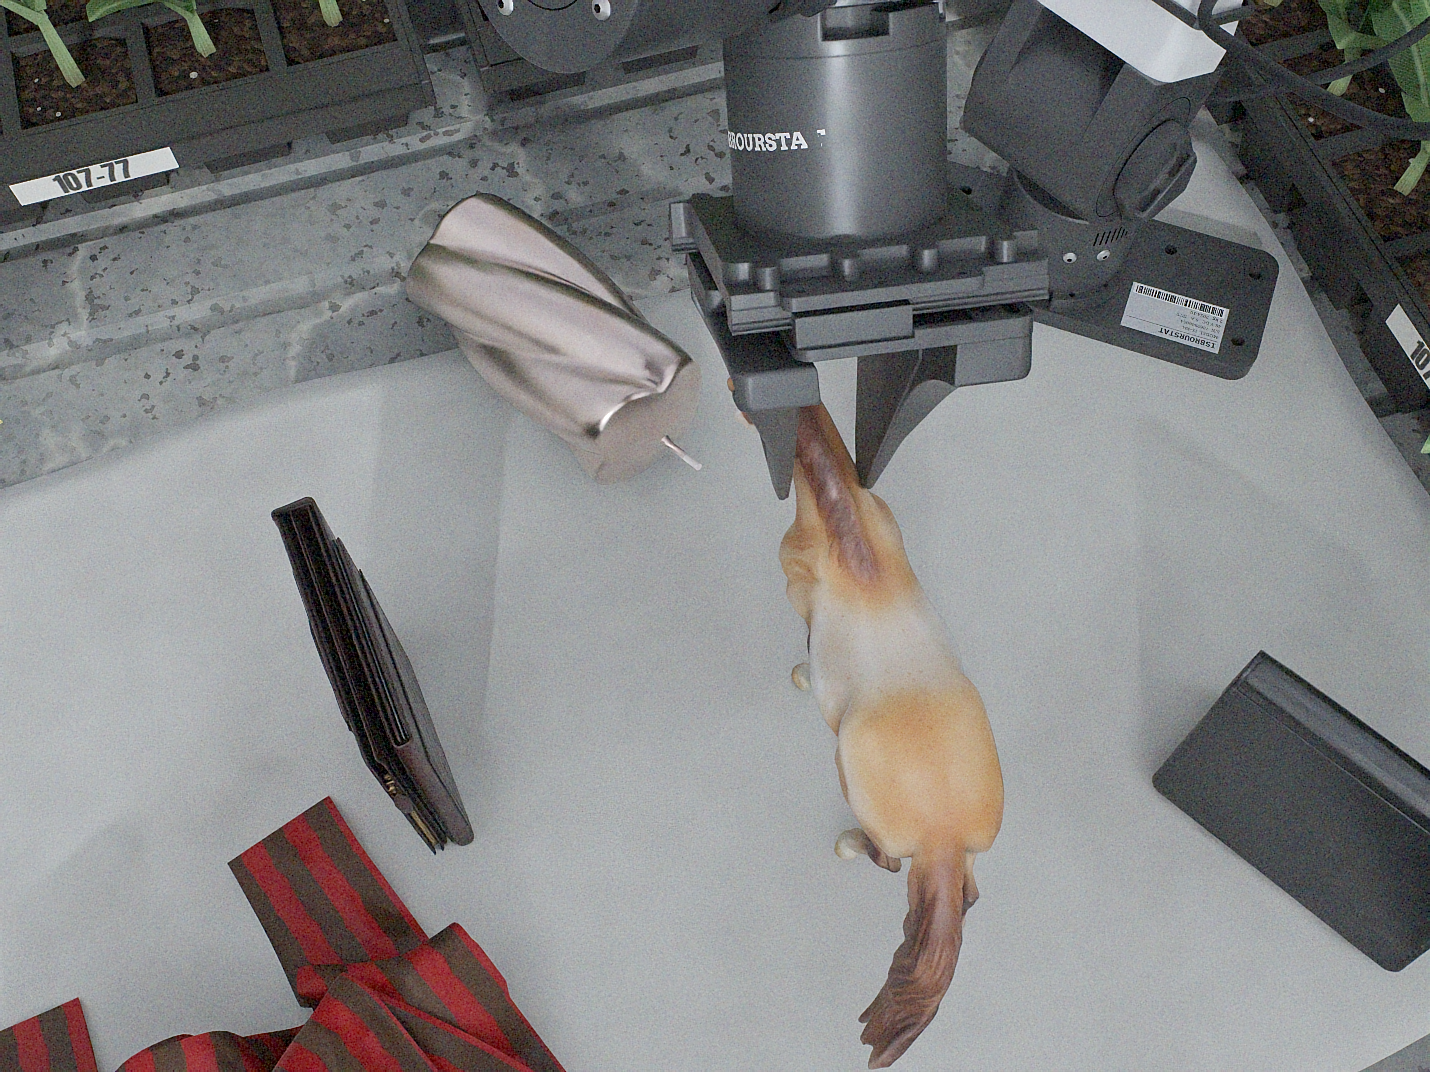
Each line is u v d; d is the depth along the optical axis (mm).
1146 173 544
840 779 462
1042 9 522
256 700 568
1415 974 518
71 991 517
